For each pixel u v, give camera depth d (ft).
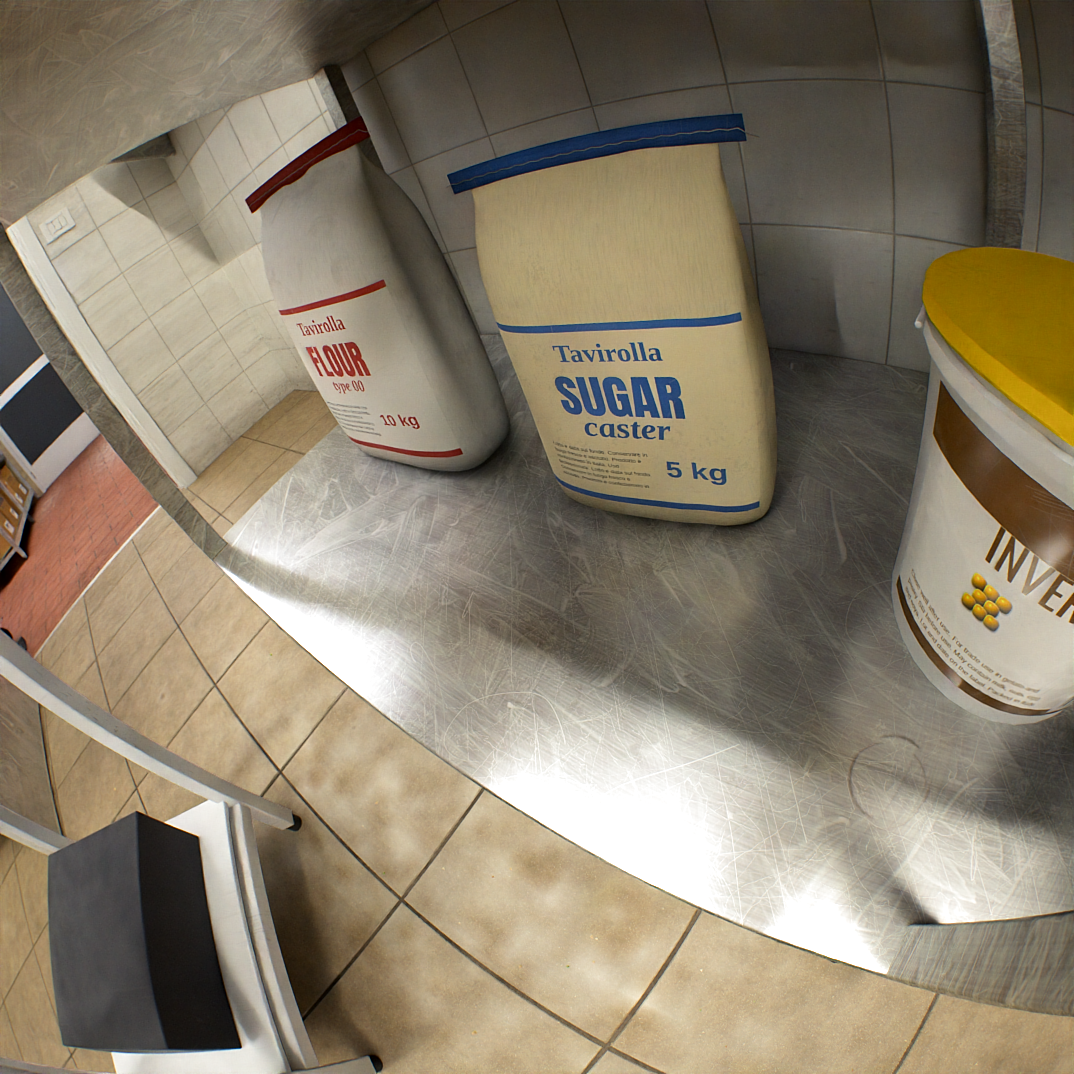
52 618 4.311
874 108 1.107
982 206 1.090
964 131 0.932
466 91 1.948
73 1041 0.467
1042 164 0.782
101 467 8.437
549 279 1.125
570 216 1.029
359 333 1.654
